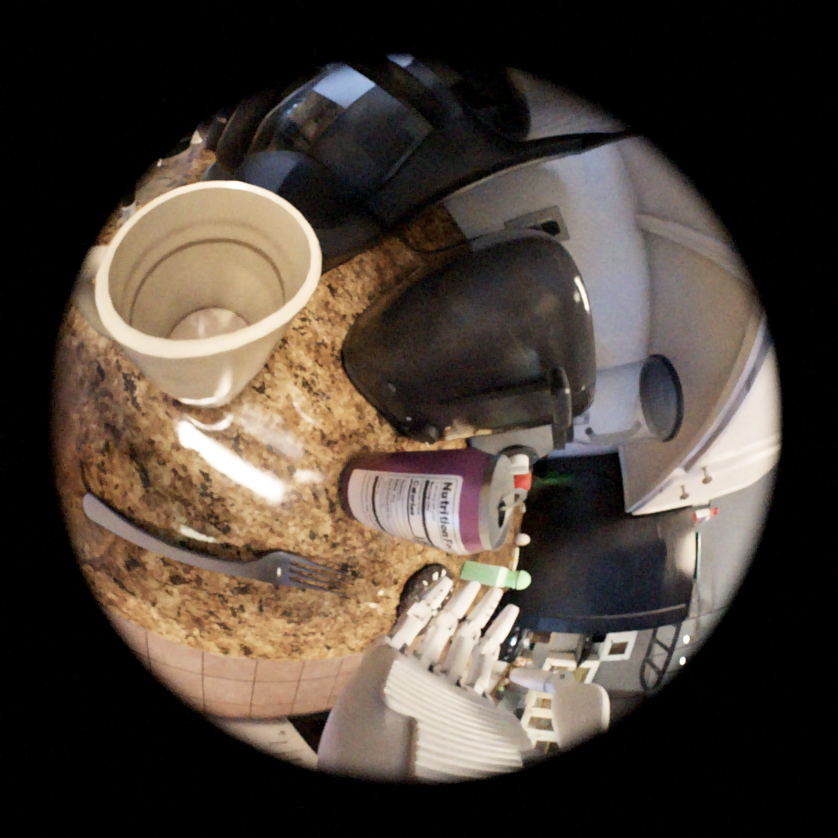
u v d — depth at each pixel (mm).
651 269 144
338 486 154
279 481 118
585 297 70
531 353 101
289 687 341
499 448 312
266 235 52
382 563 172
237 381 62
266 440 115
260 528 99
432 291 110
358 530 161
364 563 157
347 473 148
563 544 579
